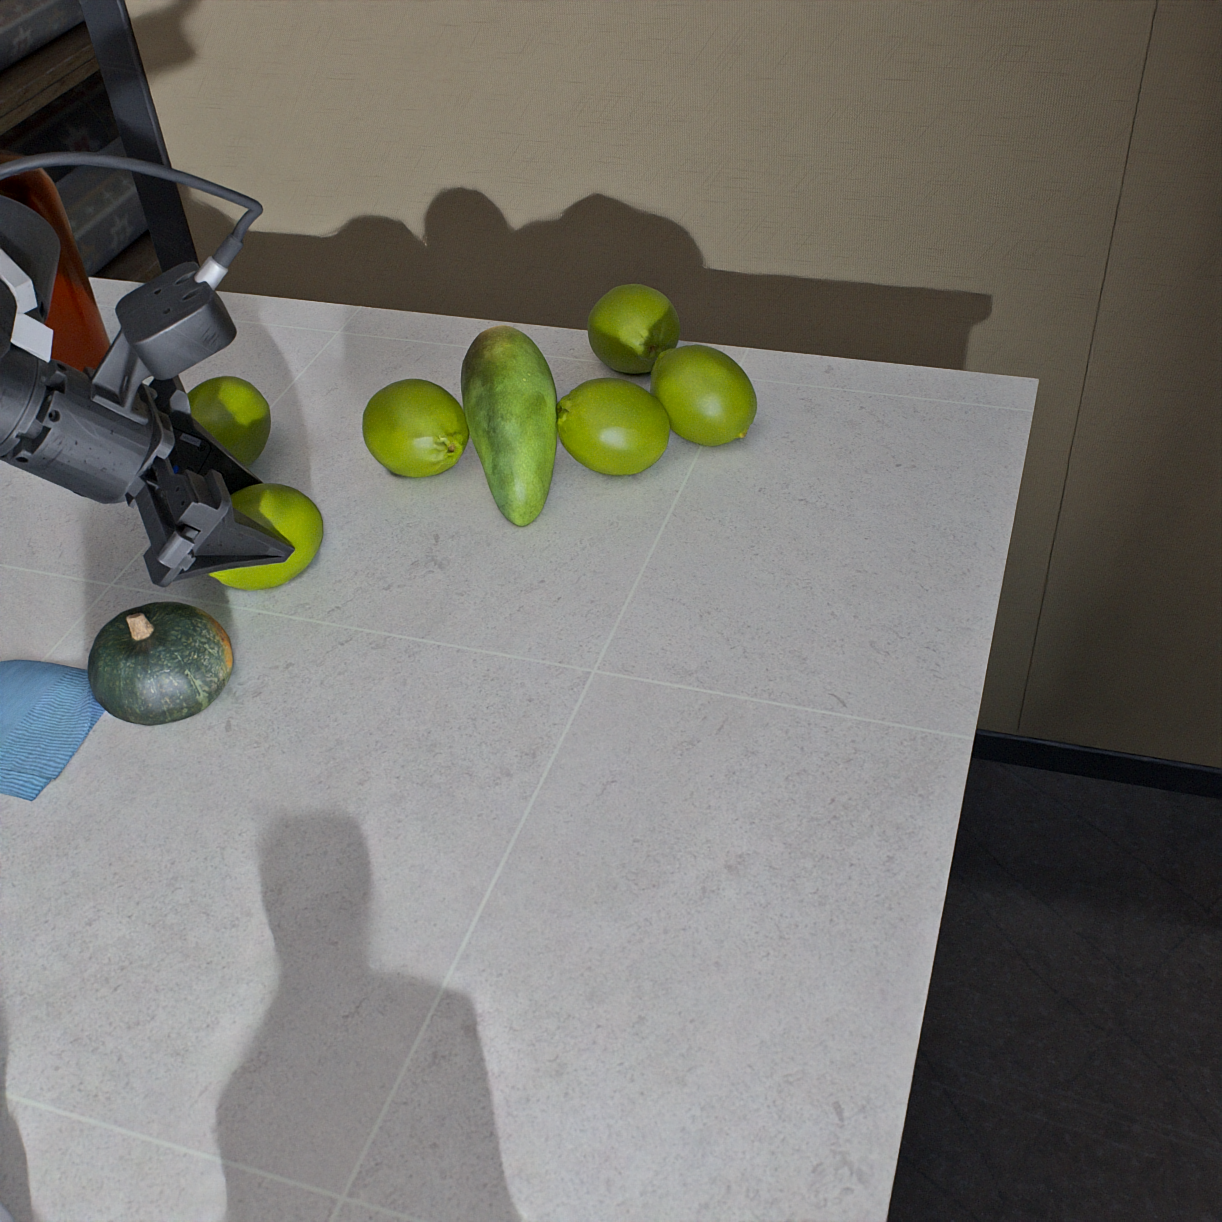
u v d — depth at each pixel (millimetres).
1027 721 1363
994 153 1010
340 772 692
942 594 763
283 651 764
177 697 700
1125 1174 1325
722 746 688
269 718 725
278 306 1064
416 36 1082
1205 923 1530
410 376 973
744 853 637
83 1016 595
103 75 1182
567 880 632
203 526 687
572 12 1033
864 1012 571
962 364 1129
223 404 856
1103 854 1610
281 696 737
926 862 626
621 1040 569
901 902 611
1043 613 1270
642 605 772
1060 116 979
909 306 1109
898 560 787
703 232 1120
